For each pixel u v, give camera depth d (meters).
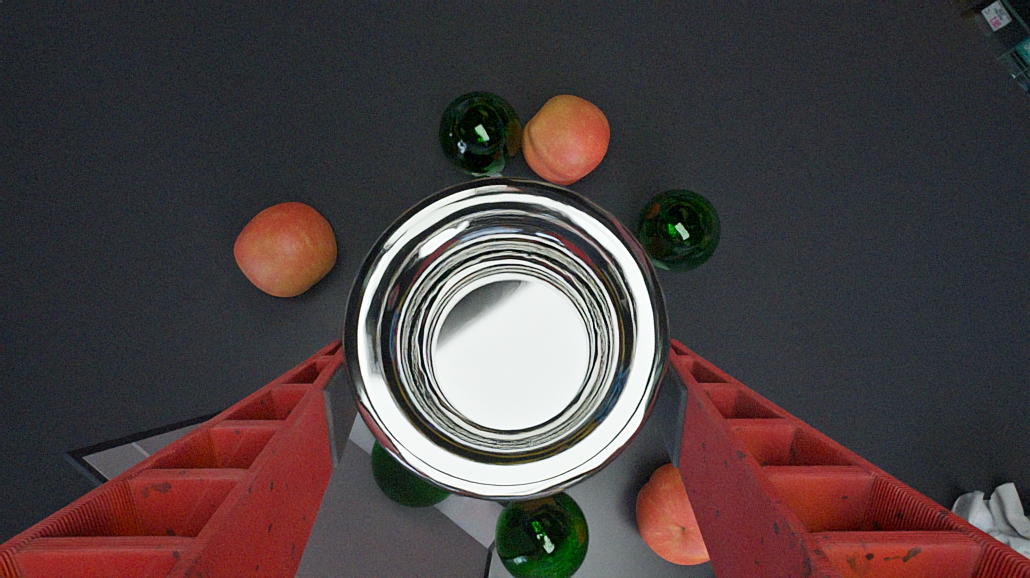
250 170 0.592
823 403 0.597
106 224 0.569
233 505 0.068
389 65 0.626
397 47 0.631
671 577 0.552
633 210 0.619
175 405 0.543
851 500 0.077
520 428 0.117
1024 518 0.563
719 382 0.106
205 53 0.611
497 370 0.128
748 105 0.654
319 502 0.099
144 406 0.541
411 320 0.119
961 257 0.641
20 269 0.554
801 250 0.627
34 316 0.547
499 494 0.100
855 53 0.679
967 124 0.674
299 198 0.590
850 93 0.669
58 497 0.520
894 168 0.655
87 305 0.553
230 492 0.071
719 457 0.087
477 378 0.128
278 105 0.607
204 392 0.548
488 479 0.105
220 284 0.568
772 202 0.634
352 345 0.107
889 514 0.074
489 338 0.130
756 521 0.074
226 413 0.090
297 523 0.088
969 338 0.624
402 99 0.620
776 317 0.610
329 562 0.348
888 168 0.654
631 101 0.643
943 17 0.700
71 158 0.578
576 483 0.101
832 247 0.630
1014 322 0.632
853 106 0.666
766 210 0.632
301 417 0.090
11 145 0.576
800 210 0.635
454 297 0.132
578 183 0.619
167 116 0.595
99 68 0.598
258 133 0.600
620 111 0.639
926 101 0.675
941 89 0.680
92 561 0.062
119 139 0.586
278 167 0.595
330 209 0.591
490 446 0.111
